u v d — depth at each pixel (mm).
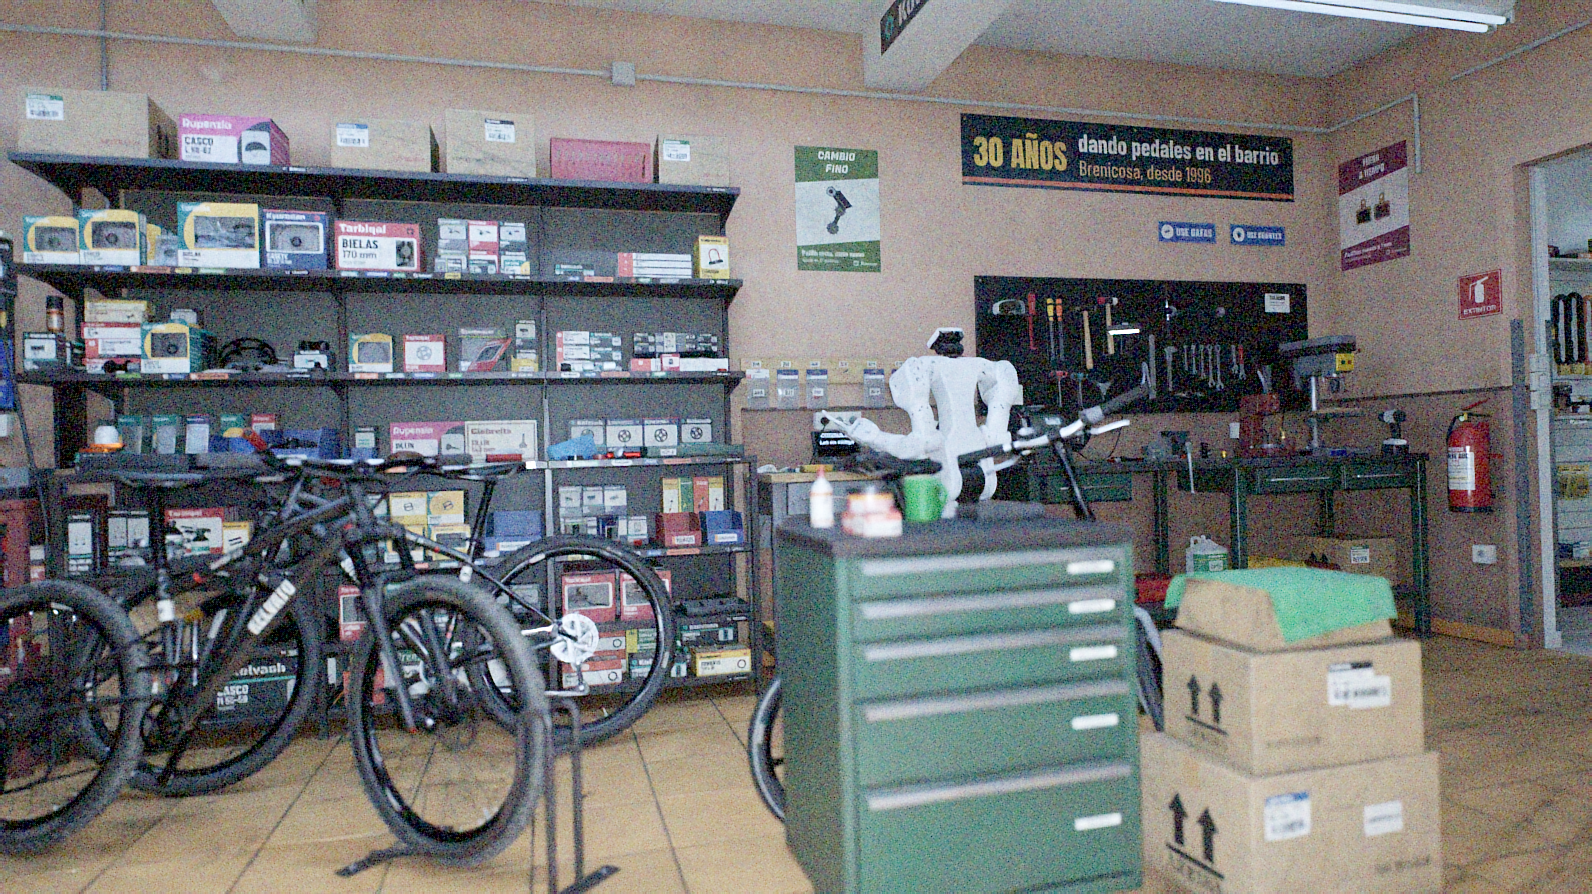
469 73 3991
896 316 4488
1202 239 4946
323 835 2462
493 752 3125
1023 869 1705
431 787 2804
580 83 4113
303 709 2863
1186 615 2111
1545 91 4062
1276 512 5049
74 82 3609
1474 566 4426
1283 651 1929
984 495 3685
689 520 3967
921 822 1654
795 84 4372
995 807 1692
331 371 3737
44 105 3289
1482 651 4186
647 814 2544
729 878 2146
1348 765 1925
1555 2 4013
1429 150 4595
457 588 2222
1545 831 2277
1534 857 2139
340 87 3857
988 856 1687
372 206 3879
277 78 3796
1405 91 4714
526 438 3951
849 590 1628
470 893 2107
